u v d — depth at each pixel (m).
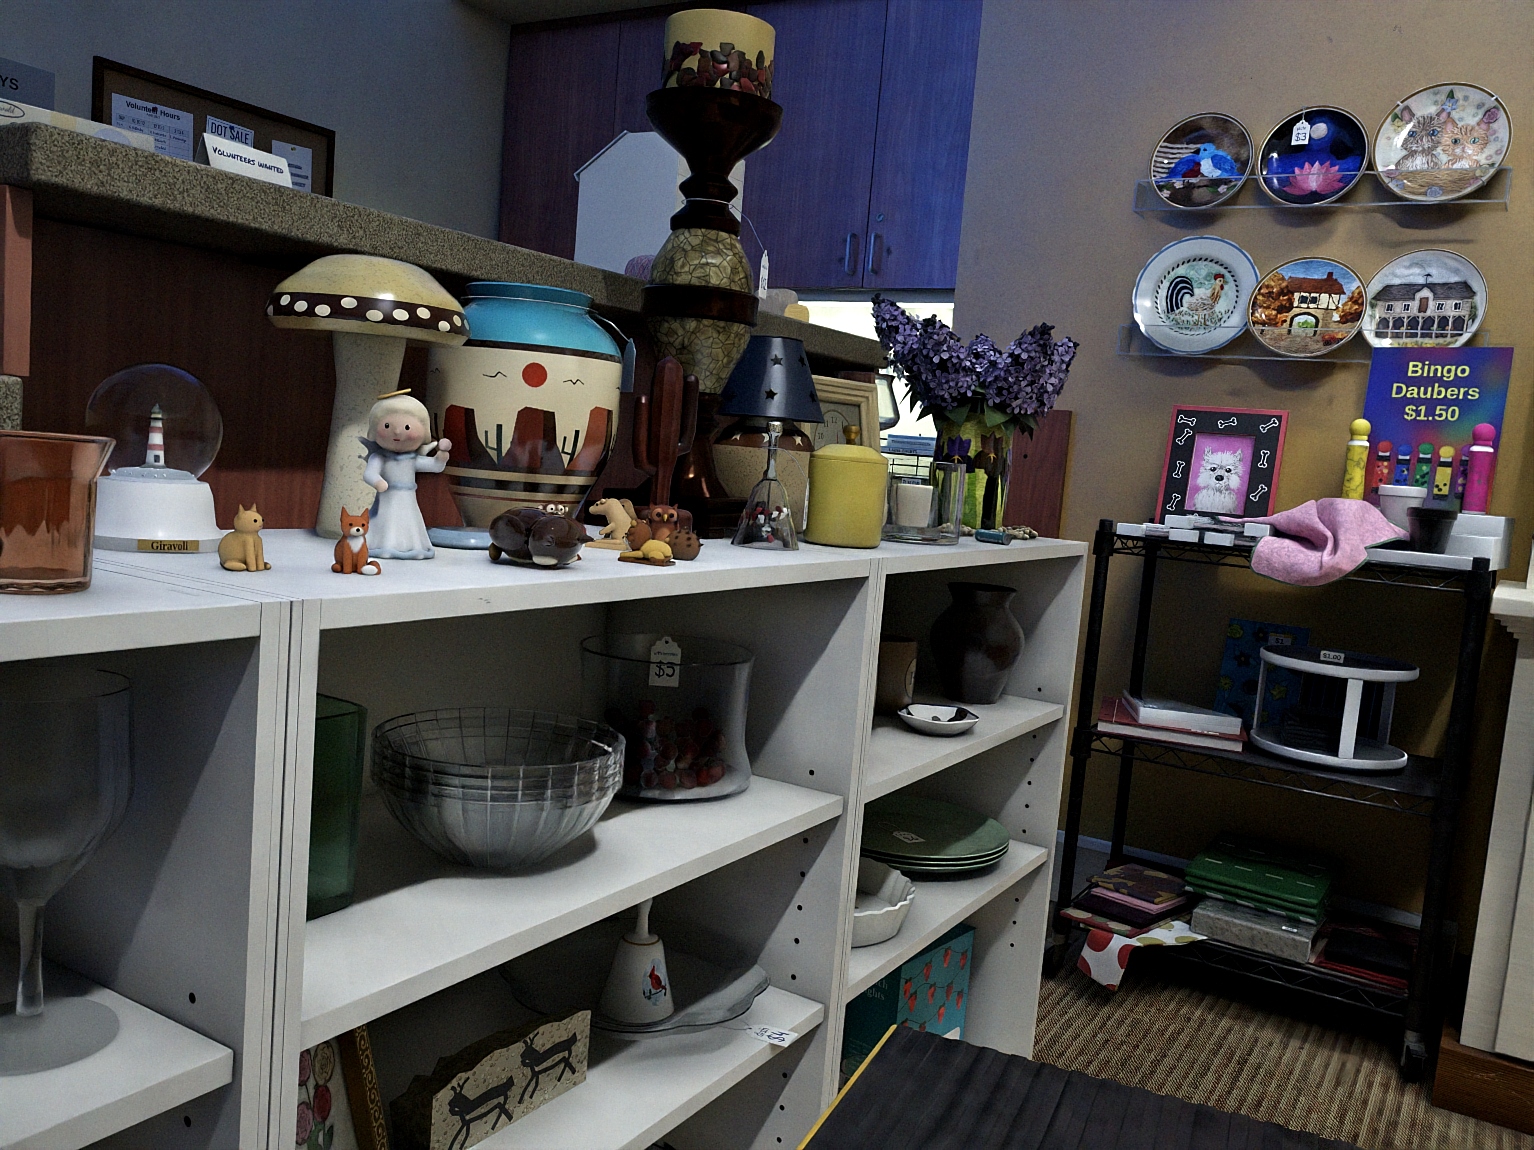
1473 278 2.198
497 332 0.956
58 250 0.998
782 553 1.088
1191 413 2.391
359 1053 0.815
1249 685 2.403
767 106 1.179
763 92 1.194
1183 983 2.279
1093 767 2.613
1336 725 2.168
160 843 0.630
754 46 1.176
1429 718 2.289
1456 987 2.116
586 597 0.782
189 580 0.631
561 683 1.224
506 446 0.964
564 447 0.978
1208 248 2.432
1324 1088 1.922
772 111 1.187
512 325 0.959
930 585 1.767
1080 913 2.205
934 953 1.650
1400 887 2.326
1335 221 2.330
